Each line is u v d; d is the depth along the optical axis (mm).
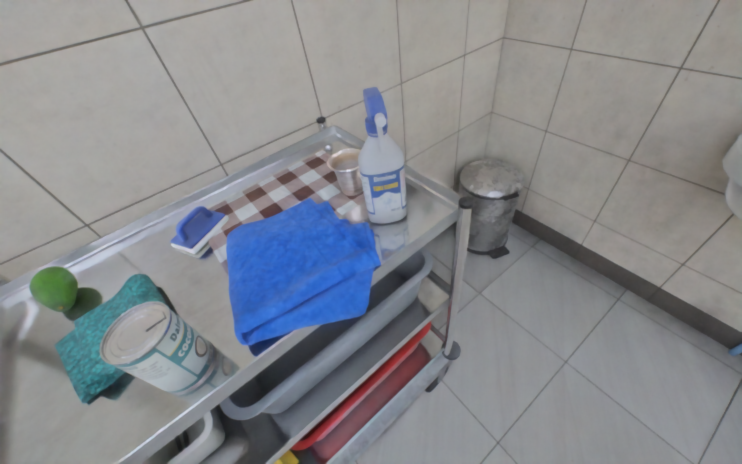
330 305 422
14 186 567
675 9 797
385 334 759
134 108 615
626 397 1053
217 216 627
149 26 568
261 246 534
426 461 997
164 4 563
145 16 556
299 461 852
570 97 1106
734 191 639
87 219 663
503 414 1061
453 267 664
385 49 896
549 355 1175
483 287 1410
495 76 1283
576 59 1031
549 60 1098
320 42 771
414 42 945
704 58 801
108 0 519
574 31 995
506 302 1346
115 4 526
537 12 1050
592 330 1222
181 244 584
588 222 1302
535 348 1199
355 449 874
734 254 963
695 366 1093
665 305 1222
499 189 1261
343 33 795
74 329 481
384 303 651
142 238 638
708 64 801
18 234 606
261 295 454
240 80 705
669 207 1037
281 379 710
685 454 935
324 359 585
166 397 408
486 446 1006
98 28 529
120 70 573
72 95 552
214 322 478
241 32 659
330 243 521
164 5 564
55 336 495
